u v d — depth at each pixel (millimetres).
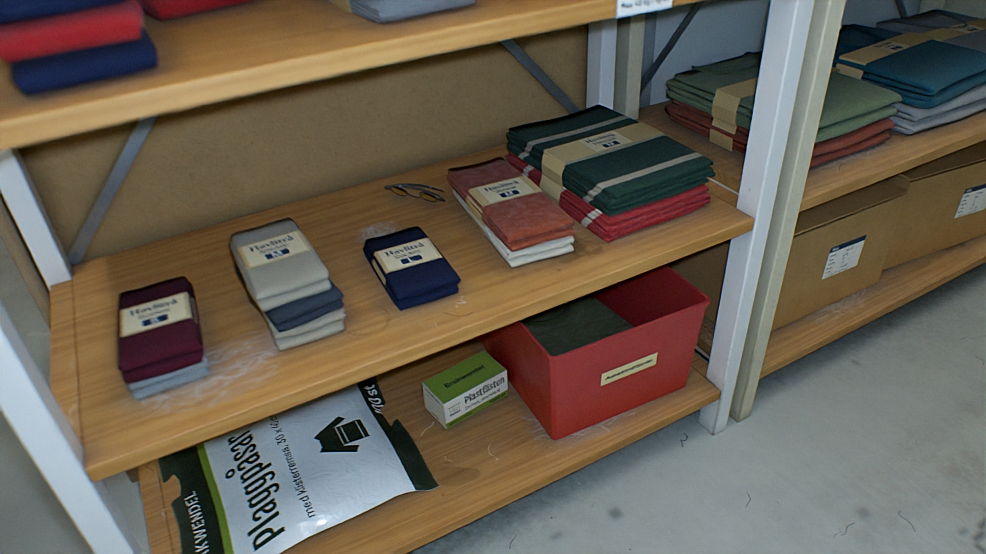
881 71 1242
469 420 1214
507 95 1256
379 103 1144
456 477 1114
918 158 1187
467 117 1238
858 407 1352
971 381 1392
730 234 1025
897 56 1311
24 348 636
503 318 879
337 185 1180
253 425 1193
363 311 891
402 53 641
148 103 556
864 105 1149
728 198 1089
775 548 1111
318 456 1110
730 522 1156
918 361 1449
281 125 1082
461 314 877
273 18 718
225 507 1074
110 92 552
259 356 827
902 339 1509
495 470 1122
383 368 823
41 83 538
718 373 1237
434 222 1068
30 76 534
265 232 885
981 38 1420
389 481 1080
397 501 1080
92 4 535
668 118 1359
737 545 1120
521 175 1059
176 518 1067
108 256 1032
